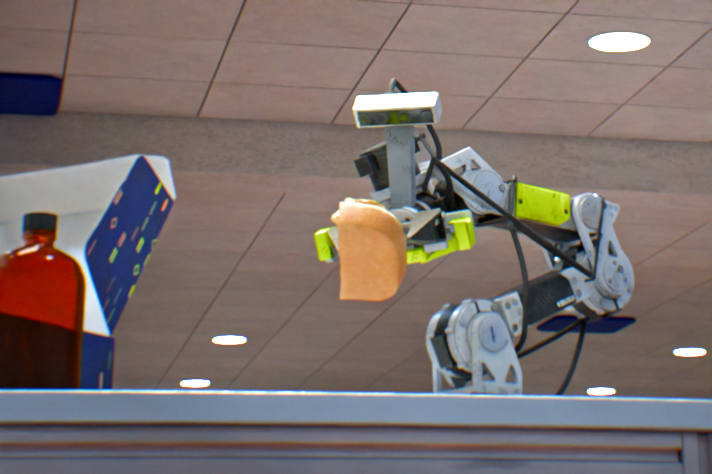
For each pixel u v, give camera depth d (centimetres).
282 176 893.6
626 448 162.8
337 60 809.8
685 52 803.4
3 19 754.2
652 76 836.1
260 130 895.4
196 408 155.8
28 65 811.9
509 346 216.0
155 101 865.8
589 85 848.4
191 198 1045.9
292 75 829.8
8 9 742.9
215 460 155.8
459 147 914.4
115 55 800.0
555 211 225.7
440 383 218.0
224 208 1069.8
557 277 223.6
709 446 164.4
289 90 851.5
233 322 1422.5
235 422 156.1
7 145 867.9
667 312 1399.8
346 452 158.9
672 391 1802.0
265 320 1416.4
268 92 854.1
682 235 1148.6
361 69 822.4
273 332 1467.4
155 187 221.8
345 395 158.4
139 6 740.9
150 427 155.6
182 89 848.2
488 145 917.9
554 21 763.0
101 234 211.0
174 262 1210.0
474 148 915.9
